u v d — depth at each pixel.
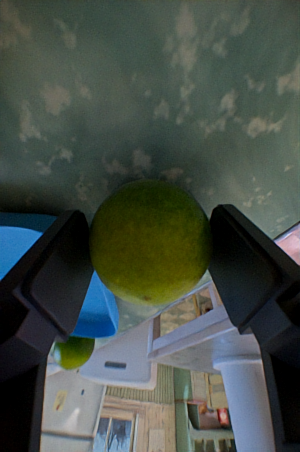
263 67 0.051
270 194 0.079
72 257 0.051
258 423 0.206
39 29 0.050
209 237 0.051
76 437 1.180
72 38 0.051
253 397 0.231
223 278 0.055
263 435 0.194
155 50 0.051
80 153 0.076
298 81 0.052
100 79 0.058
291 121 0.059
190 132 0.066
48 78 0.059
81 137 0.071
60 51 0.053
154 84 0.057
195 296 1.671
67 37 0.051
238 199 0.082
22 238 0.116
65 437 1.144
